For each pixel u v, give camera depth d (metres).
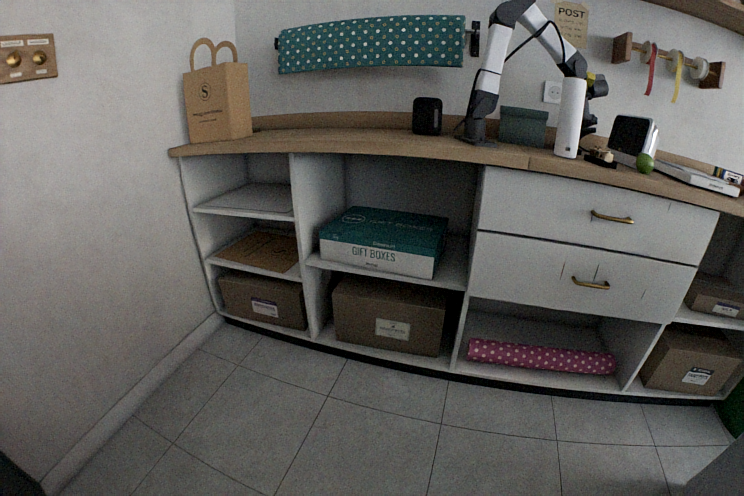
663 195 0.582
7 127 0.429
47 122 0.535
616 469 0.746
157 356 1.064
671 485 0.633
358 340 1.211
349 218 1.133
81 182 0.686
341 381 1.184
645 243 0.670
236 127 0.982
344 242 1.015
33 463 0.508
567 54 0.653
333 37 0.925
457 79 1.025
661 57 0.664
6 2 0.304
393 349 1.189
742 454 0.418
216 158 1.219
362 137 0.855
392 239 0.970
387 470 0.849
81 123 0.639
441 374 1.179
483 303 1.400
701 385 0.804
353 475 0.832
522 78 0.950
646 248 0.675
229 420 0.978
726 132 0.725
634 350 0.902
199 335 1.294
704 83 0.670
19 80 0.415
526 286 0.844
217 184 1.259
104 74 0.661
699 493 0.504
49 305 0.622
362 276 1.236
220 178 1.270
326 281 1.291
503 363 1.078
